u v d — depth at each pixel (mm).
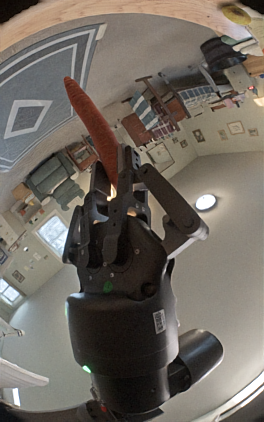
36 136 1209
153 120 1759
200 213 2387
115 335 54
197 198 2796
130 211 109
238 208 1912
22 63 261
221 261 1476
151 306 65
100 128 123
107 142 128
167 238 82
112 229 92
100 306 60
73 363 1156
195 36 547
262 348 512
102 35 370
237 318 886
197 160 4558
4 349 1638
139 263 80
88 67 673
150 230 100
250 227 1536
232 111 2559
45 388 716
